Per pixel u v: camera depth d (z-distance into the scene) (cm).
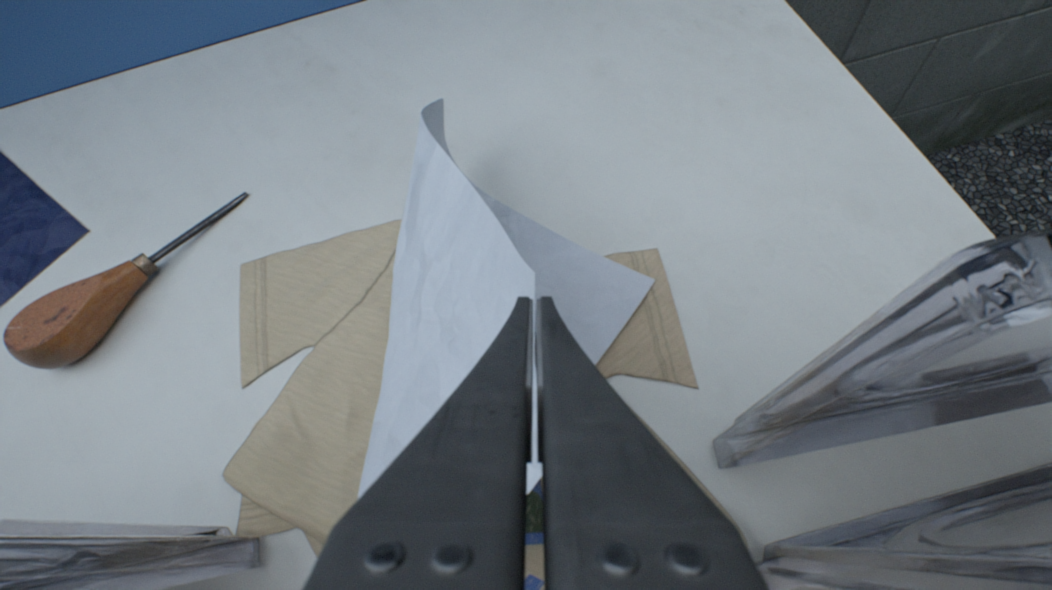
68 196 43.0
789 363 30.3
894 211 34.2
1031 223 115.7
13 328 33.3
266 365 33.6
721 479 27.8
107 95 48.7
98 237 40.5
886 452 27.6
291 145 42.9
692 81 41.4
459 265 23.4
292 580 27.8
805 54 41.5
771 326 31.5
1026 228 115.3
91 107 48.1
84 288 34.8
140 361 35.0
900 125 112.5
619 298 32.6
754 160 37.3
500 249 20.3
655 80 41.9
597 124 40.4
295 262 37.1
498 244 20.5
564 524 6.4
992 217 117.4
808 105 39.1
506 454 7.9
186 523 29.7
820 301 31.9
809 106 39.0
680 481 7.2
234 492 30.2
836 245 33.5
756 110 39.4
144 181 42.8
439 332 23.8
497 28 47.0
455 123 42.0
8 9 43.2
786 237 34.1
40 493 31.4
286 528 28.8
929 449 27.4
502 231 20.3
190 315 36.2
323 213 39.2
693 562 5.7
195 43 50.0
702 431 29.1
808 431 28.4
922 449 27.4
